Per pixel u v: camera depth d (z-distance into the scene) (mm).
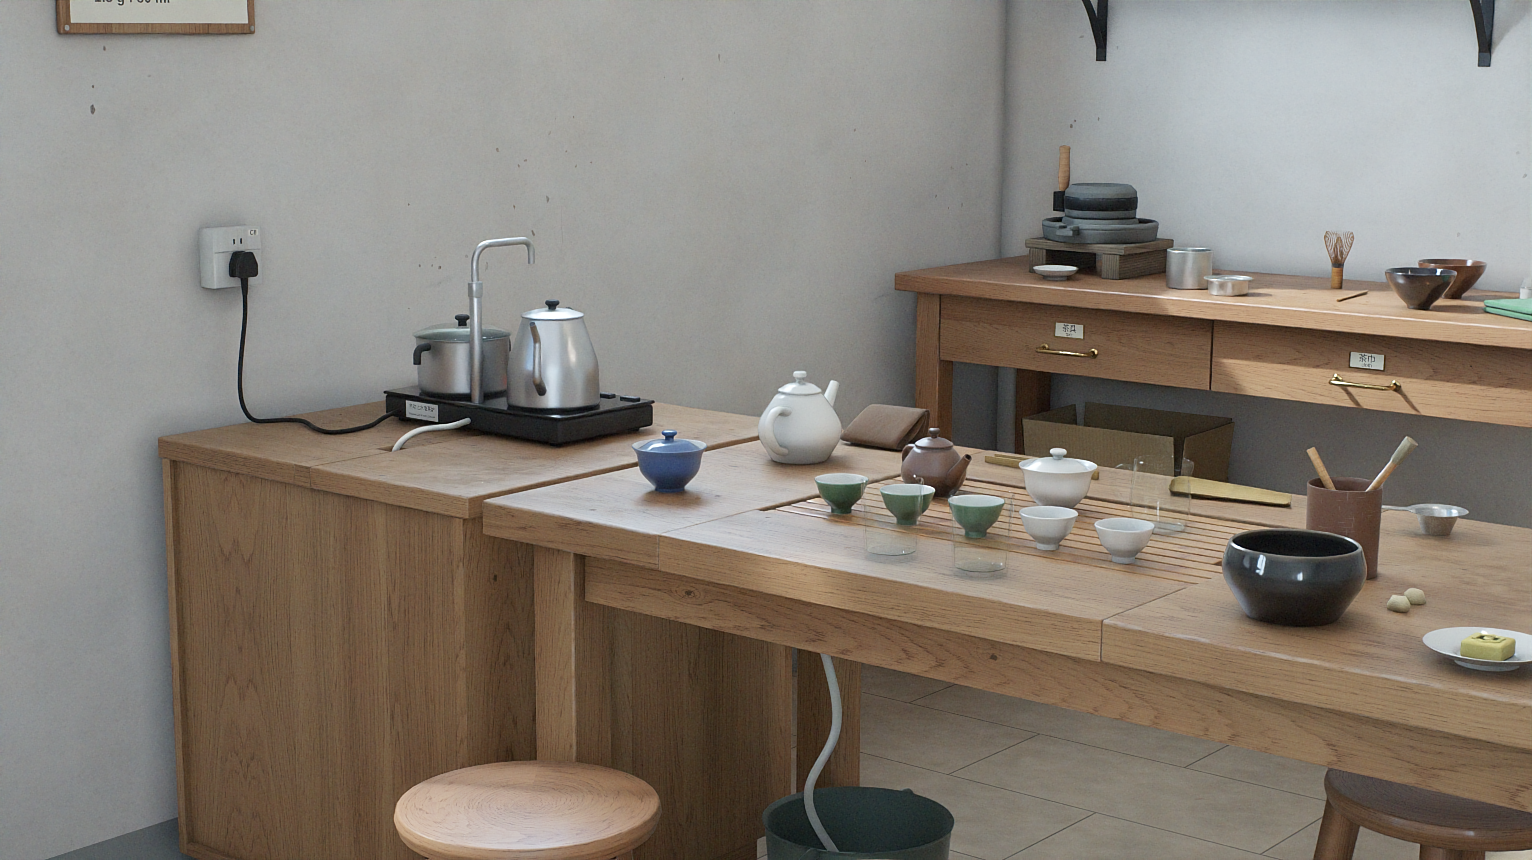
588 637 2834
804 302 4425
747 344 4302
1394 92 4329
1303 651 2147
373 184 3533
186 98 3242
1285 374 4060
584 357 3218
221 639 3227
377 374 3585
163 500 3292
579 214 3902
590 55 3877
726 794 3335
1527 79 4162
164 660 3327
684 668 3225
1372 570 2427
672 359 4137
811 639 2592
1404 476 4423
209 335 3322
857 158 4504
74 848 3242
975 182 4842
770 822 3001
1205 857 3533
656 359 4103
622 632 3111
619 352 4023
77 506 3179
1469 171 4256
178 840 3386
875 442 3164
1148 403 4767
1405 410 3924
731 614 2665
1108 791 3837
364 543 2994
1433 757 2122
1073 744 4088
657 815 2489
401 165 3573
